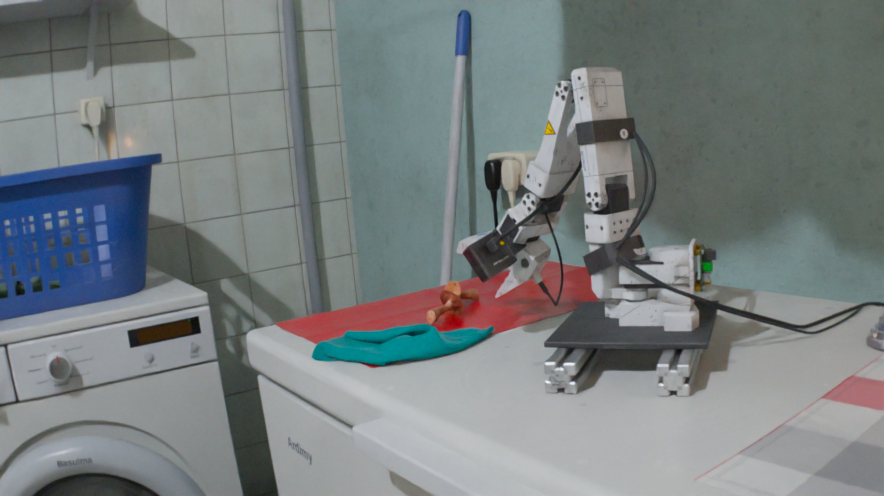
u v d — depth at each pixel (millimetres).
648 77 1242
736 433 570
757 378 681
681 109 1198
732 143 1129
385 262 2038
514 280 942
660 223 1273
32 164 1627
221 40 1884
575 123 786
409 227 1915
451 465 619
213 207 1908
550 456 575
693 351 693
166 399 1293
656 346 710
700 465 526
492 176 1513
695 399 653
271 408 1013
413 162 1856
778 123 1054
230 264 1945
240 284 1964
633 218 801
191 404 1321
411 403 718
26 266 1210
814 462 496
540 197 865
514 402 698
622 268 775
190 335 1311
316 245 2045
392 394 747
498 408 687
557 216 902
